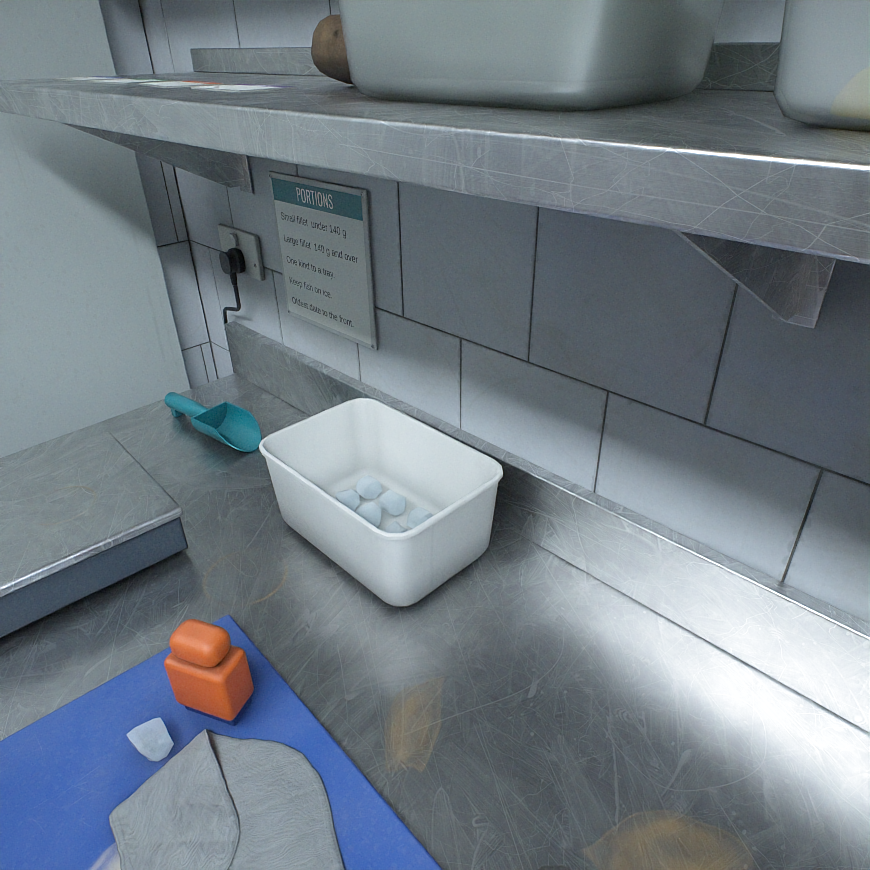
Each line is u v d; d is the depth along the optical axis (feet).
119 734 1.870
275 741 1.845
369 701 2.005
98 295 3.526
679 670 2.088
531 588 2.410
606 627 2.245
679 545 2.118
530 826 1.680
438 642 2.199
